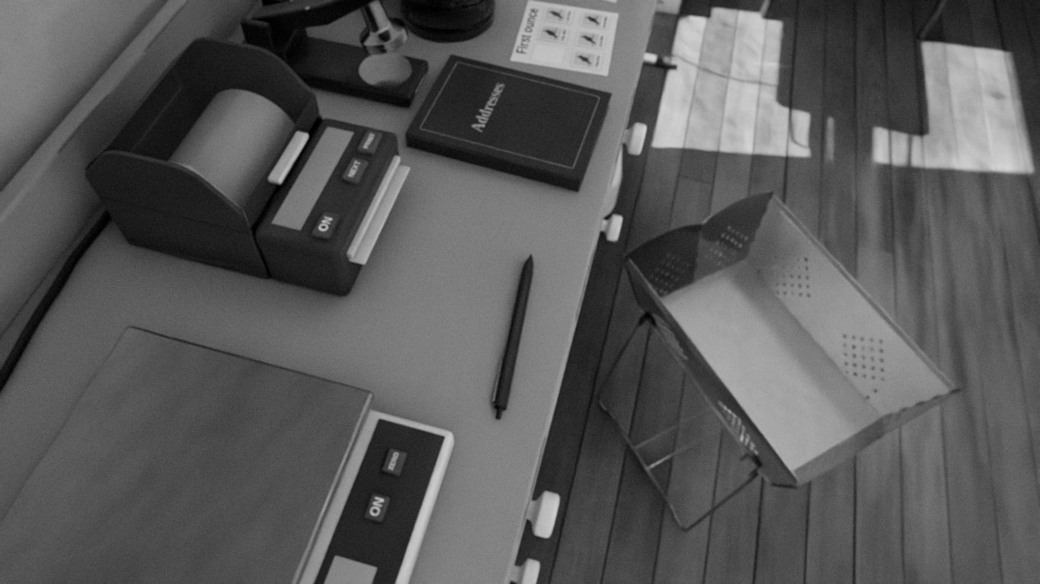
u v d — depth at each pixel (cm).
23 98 55.3
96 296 54.9
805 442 109.6
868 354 112.0
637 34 74.3
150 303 54.7
